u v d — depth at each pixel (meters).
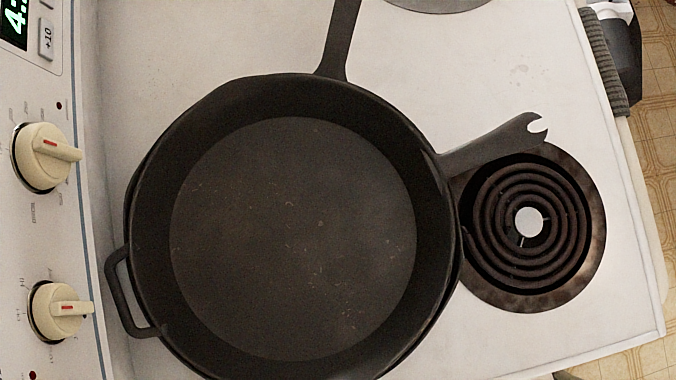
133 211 0.502
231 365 0.498
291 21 0.636
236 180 0.558
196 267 0.539
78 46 0.474
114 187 0.584
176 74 0.615
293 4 0.640
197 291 0.534
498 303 0.580
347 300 0.540
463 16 0.650
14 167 0.364
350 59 0.629
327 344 0.530
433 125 0.619
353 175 0.565
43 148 0.365
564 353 0.574
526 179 0.602
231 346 0.524
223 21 0.631
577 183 0.613
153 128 0.600
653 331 0.582
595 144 0.626
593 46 0.723
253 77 0.533
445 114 0.622
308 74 0.549
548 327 0.579
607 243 0.602
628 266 0.598
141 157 0.593
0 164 0.351
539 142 0.527
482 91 0.631
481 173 0.620
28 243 0.364
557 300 0.584
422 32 0.642
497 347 0.572
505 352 0.571
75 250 0.416
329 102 0.556
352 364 0.504
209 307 0.532
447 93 0.628
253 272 0.541
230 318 0.531
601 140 0.628
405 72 0.630
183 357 0.478
